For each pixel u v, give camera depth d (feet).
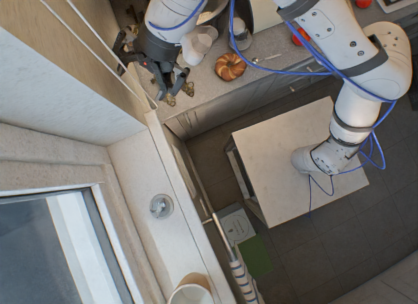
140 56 1.408
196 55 1.176
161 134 2.323
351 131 1.690
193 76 3.105
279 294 5.196
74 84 1.102
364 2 3.095
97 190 1.924
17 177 1.112
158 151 2.300
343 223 5.461
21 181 1.128
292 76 4.044
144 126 2.247
